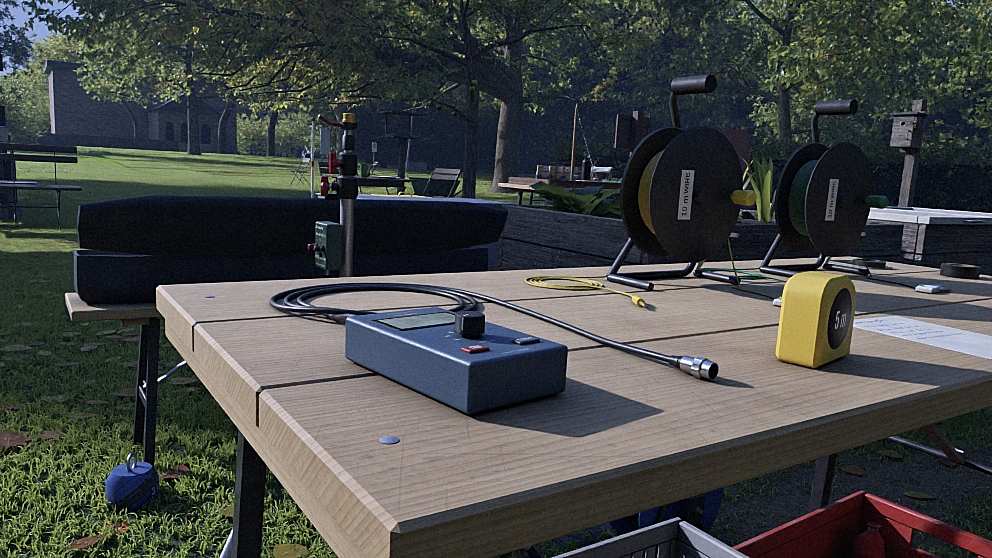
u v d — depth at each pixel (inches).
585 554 38.53
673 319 27.36
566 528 12.67
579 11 940.48
